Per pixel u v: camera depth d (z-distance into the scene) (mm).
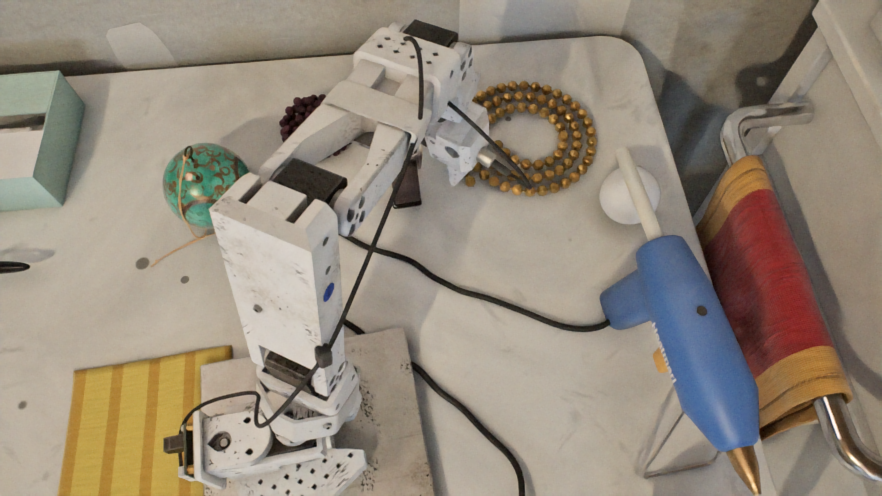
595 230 576
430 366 520
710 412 372
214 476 418
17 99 594
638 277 448
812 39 545
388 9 649
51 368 525
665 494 472
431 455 487
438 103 355
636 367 516
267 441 408
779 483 753
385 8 648
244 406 478
